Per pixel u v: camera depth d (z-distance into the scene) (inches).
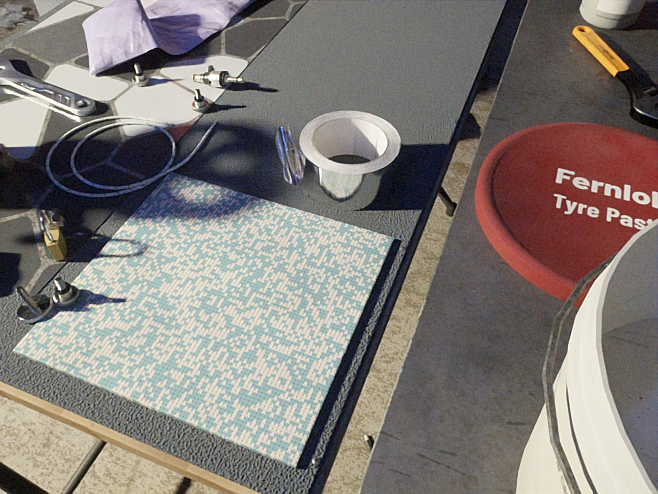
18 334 19.12
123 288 20.28
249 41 32.21
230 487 16.13
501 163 19.99
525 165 19.94
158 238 21.91
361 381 18.43
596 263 16.97
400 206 23.52
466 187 19.95
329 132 24.47
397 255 21.73
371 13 34.73
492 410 14.38
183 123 27.01
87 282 20.43
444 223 67.88
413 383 14.85
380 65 30.78
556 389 10.47
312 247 21.72
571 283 16.35
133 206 23.28
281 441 16.64
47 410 17.64
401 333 57.44
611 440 7.62
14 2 103.67
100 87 28.92
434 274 17.32
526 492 11.85
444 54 31.65
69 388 17.83
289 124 27.14
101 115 27.34
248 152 25.70
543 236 17.68
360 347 18.99
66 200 23.41
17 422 50.58
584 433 8.23
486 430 14.02
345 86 29.38
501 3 35.88
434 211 69.21
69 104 27.39
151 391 17.63
